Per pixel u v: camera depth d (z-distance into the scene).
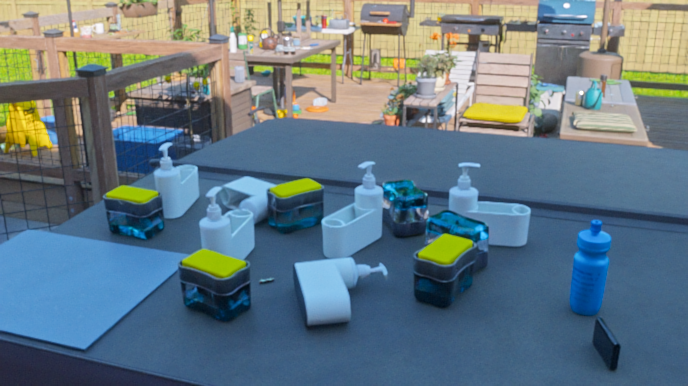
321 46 7.547
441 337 1.448
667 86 8.681
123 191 1.930
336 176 2.400
